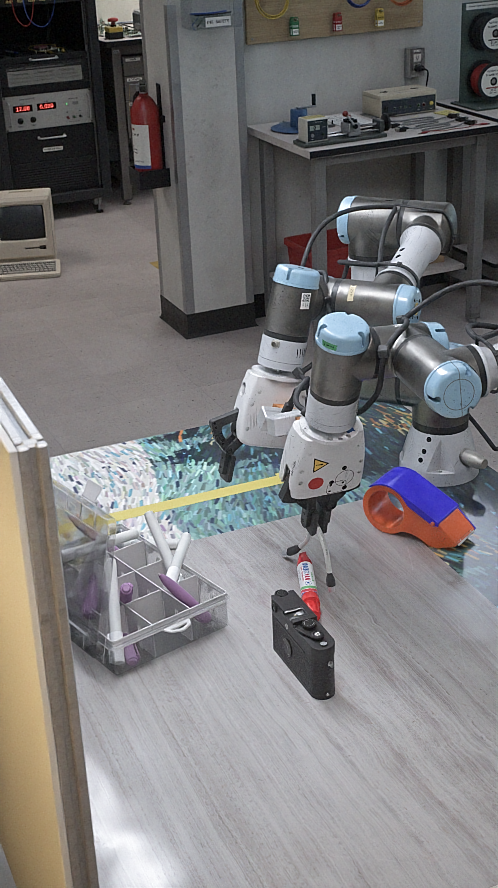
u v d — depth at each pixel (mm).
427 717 1493
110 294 5842
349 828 1331
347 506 1974
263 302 5467
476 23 5192
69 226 6931
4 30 7291
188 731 1487
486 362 1445
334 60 5193
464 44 5227
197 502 2007
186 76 4864
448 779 1394
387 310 1762
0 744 1161
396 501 1985
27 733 984
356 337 1487
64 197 7025
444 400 1423
